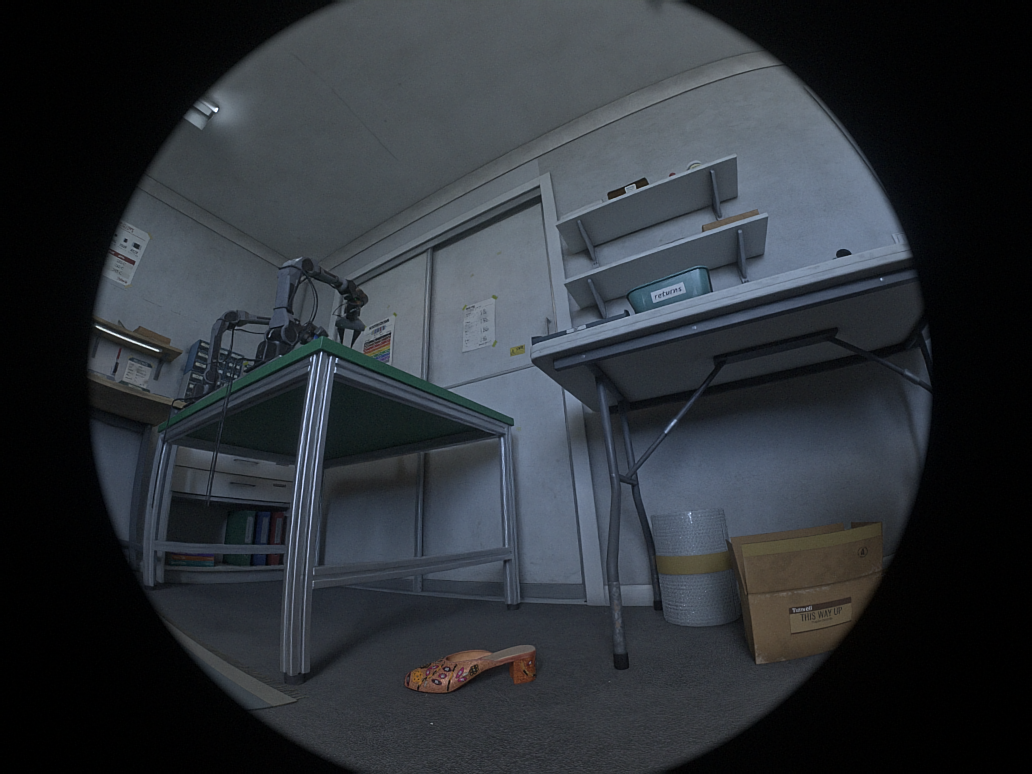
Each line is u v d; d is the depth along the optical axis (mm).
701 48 1568
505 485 1429
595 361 908
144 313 1941
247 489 1948
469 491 1725
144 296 1951
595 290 1482
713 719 410
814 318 798
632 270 1404
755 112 1512
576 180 1925
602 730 436
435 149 2126
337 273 2899
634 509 1292
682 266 1388
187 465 1697
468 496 1719
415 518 1781
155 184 1997
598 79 1766
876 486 943
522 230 2090
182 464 1676
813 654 524
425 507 1822
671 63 1666
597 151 1918
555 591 1384
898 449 934
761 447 1151
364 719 479
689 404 994
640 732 416
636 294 884
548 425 1629
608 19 1472
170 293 2107
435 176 2309
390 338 2310
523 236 2071
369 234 2730
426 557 960
